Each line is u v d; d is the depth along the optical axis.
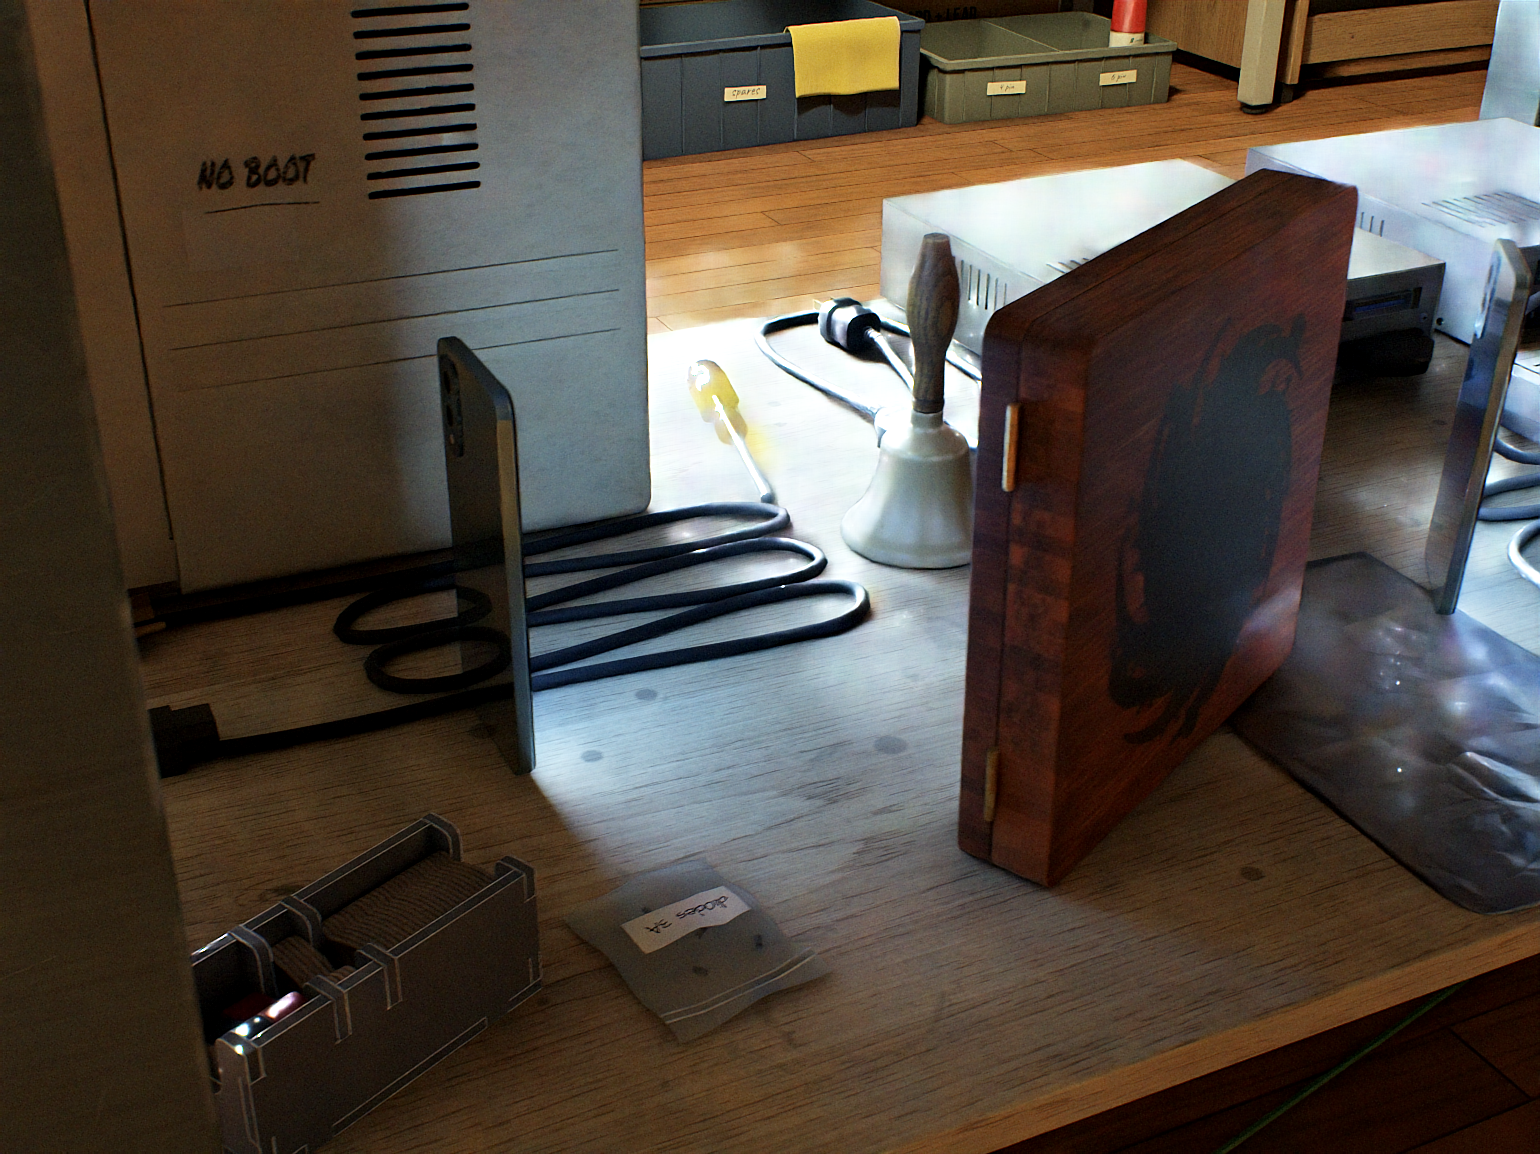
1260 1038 0.643
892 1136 0.587
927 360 0.914
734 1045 0.624
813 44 2.537
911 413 0.933
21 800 0.362
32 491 0.338
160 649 0.855
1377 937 0.677
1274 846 0.726
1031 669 0.657
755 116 2.559
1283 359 0.730
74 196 0.785
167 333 0.826
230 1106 0.561
